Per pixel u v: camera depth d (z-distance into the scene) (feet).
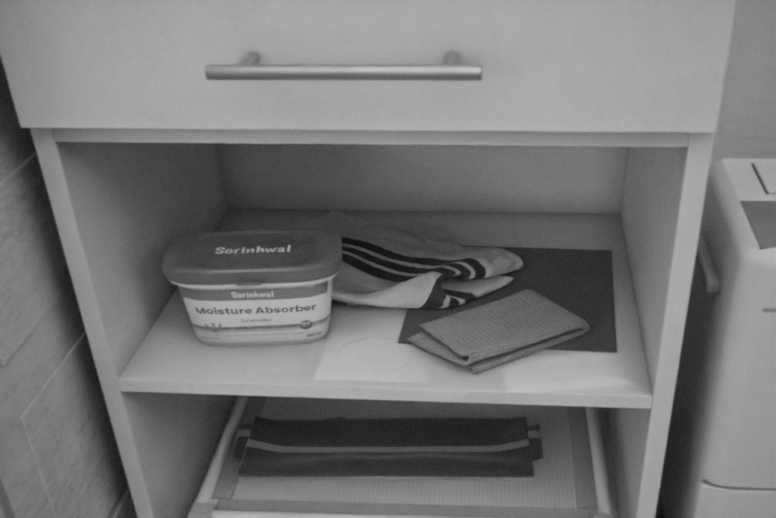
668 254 2.701
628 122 2.360
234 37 2.327
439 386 2.982
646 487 3.120
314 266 3.010
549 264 3.638
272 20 2.295
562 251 3.726
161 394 3.449
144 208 3.235
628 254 3.678
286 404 4.014
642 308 3.217
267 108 2.425
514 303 3.297
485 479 3.577
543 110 2.362
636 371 3.024
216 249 3.135
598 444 3.705
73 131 2.575
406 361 3.107
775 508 3.137
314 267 3.008
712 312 3.029
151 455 3.373
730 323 2.801
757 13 3.591
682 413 3.503
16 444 2.738
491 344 3.079
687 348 3.446
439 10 2.246
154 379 3.057
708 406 3.042
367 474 3.549
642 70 2.284
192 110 2.446
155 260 3.349
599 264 3.627
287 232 3.229
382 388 2.985
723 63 2.257
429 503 3.784
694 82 2.289
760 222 2.778
